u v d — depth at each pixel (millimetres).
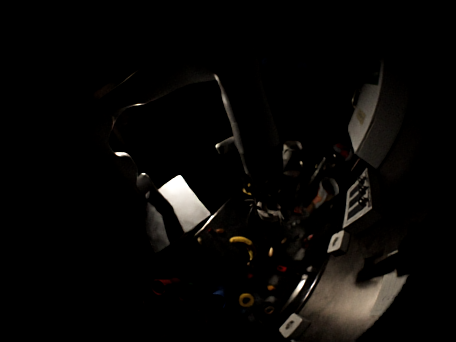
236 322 281
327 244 386
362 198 229
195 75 148
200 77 159
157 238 634
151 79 119
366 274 95
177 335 188
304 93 2493
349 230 257
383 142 164
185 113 1596
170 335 170
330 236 402
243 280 415
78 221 1531
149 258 1220
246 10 447
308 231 508
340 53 415
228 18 470
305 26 421
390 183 136
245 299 356
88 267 714
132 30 242
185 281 423
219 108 1590
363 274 106
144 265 1151
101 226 1497
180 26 491
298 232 517
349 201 312
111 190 2079
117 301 277
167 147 2748
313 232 498
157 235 647
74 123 1235
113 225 1523
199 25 555
